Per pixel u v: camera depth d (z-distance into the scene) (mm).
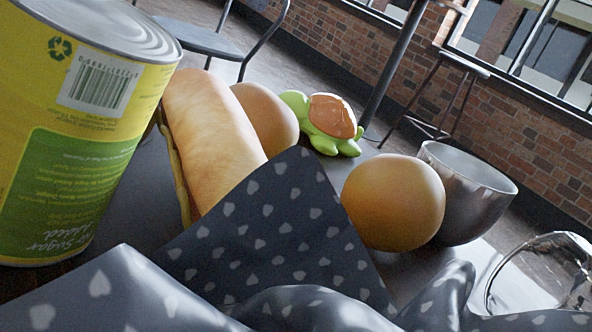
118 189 285
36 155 179
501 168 3669
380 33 4692
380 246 324
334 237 232
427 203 303
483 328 203
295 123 360
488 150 3760
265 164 209
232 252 214
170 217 281
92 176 196
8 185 182
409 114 4352
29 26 160
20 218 190
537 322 183
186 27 2302
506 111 3674
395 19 4742
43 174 183
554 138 3390
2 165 178
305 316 154
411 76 4374
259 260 225
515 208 3469
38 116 172
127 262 115
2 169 179
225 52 2141
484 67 3981
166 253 194
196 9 5639
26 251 199
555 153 3377
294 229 224
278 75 4263
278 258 229
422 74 4285
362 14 4873
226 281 220
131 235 252
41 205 190
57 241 205
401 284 315
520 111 3591
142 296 114
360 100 4674
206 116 260
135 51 181
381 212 303
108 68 171
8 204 185
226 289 222
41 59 164
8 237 192
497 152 3703
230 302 223
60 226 201
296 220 222
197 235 198
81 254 225
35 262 204
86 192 200
